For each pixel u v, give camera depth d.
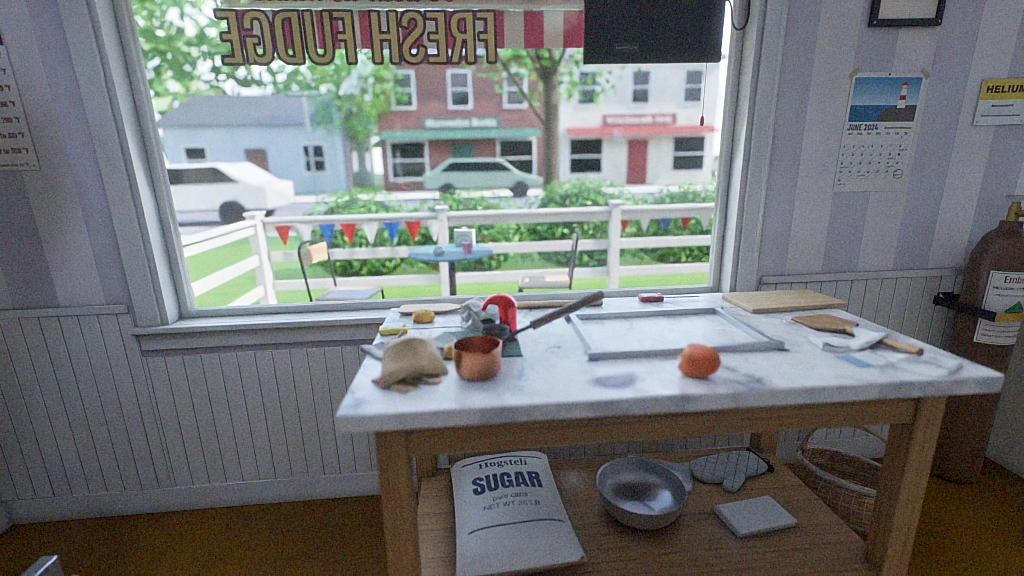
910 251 1.954
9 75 1.527
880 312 2.009
